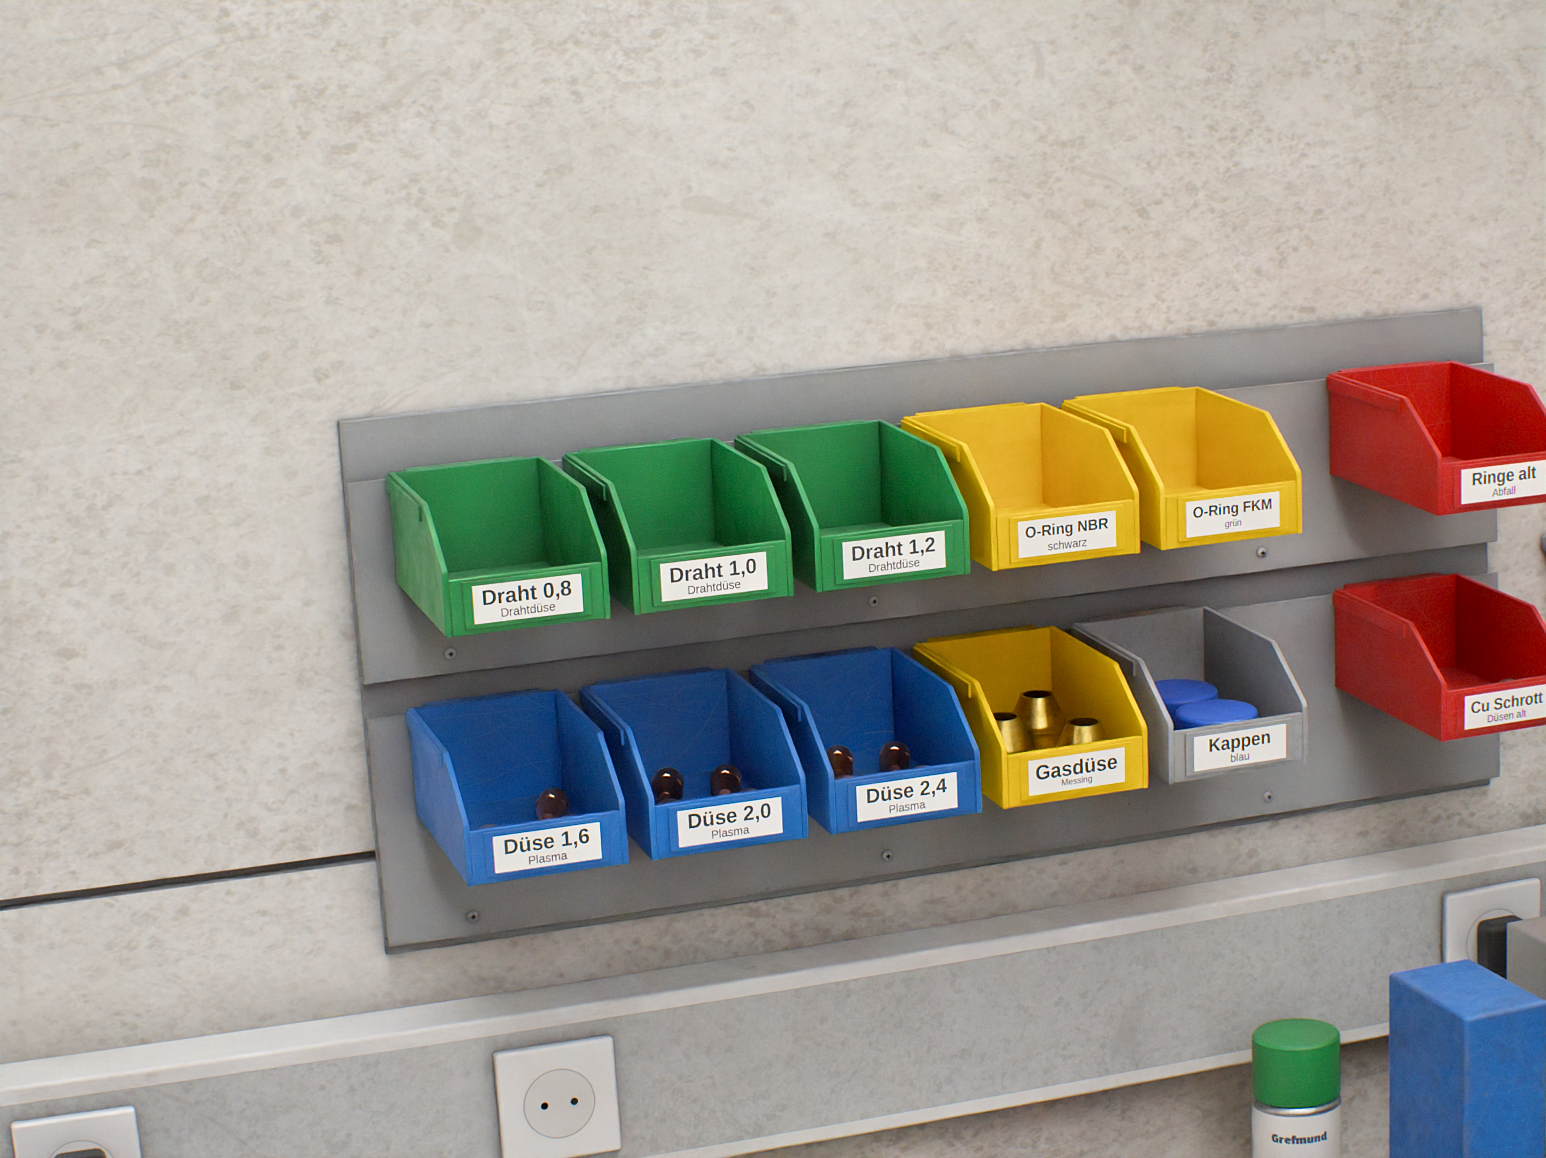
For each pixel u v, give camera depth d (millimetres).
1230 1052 2279
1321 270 2254
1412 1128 1926
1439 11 2249
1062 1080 2240
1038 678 2210
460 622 1914
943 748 2090
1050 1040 2231
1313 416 2248
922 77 2136
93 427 2003
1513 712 2154
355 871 2107
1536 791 2386
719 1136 2164
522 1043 2108
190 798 2064
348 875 2106
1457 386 2263
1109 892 2285
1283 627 2270
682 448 2099
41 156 1963
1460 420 2265
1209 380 2234
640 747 2128
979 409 2163
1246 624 2260
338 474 2058
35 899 2055
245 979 2096
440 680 2097
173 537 2031
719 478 2096
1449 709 2139
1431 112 2260
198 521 2035
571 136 2068
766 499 1998
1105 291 2204
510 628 1925
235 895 2084
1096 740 2083
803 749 2049
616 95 2073
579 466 2042
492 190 2058
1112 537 2036
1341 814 2335
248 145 2003
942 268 2164
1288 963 2281
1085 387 2205
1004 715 2127
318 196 2023
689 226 2103
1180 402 2206
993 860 2245
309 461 2051
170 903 2072
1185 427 2212
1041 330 2194
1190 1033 2266
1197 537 2056
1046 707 2155
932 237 2158
